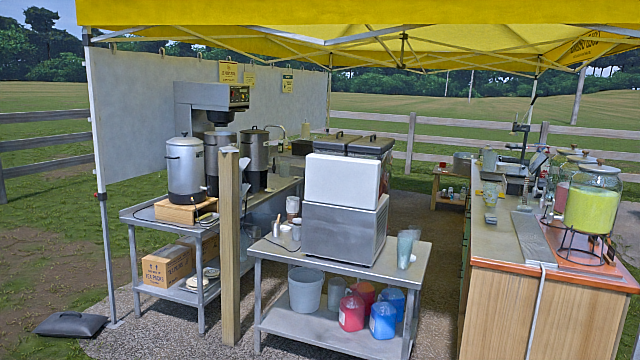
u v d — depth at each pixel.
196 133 3.034
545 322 1.924
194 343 2.682
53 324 2.670
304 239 2.286
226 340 2.672
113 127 2.670
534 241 2.175
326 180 2.167
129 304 3.100
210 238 3.310
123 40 2.627
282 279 3.594
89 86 2.438
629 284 1.772
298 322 2.592
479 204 2.887
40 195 5.661
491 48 5.476
